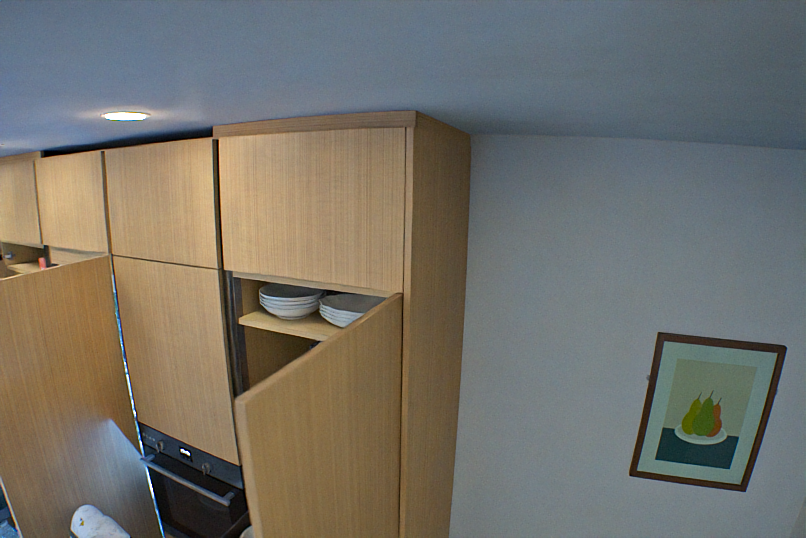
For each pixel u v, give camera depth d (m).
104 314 1.513
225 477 1.487
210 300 1.331
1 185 1.844
